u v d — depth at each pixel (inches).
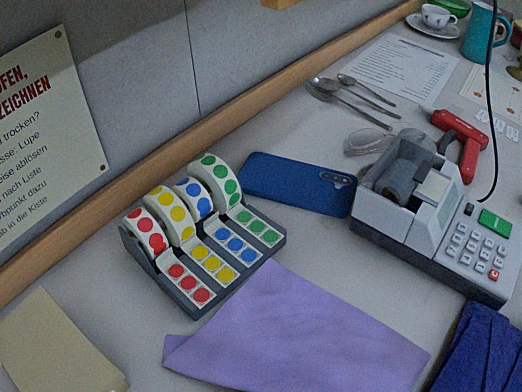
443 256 15.98
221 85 23.90
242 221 18.69
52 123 15.51
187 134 22.38
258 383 13.48
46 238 17.44
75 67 15.12
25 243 17.48
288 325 16.07
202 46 21.01
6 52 12.50
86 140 17.48
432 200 16.29
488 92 15.29
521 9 76.23
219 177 17.91
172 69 20.20
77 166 17.73
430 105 27.10
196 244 17.89
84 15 14.54
